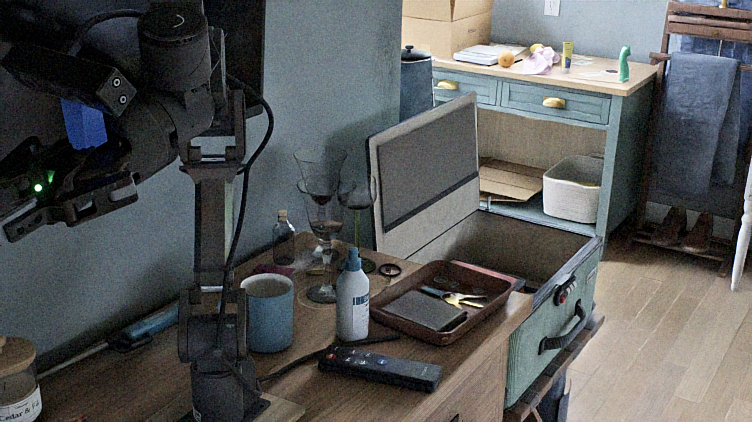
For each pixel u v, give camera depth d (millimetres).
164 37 721
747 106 3520
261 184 1642
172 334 1362
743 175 3718
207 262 1099
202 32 736
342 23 1750
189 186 1476
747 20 3398
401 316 1386
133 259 1403
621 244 3810
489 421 1531
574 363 2909
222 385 1088
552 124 4084
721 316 3227
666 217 3733
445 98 3806
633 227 3988
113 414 1167
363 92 1872
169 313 1379
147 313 1457
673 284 3462
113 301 1386
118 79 655
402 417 1173
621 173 3617
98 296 1356
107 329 1388
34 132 989
